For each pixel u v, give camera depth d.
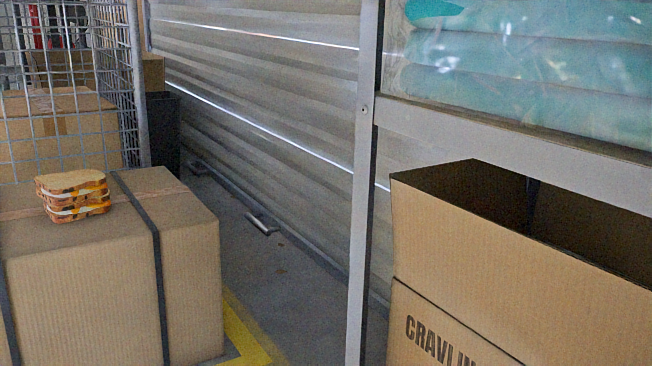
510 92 0.500
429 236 0.649
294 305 1.336
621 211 0.759
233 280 1.447
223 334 1.123
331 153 1.435
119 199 1.120
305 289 1.412
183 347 1.080
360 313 0.743
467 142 0.524
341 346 1.181
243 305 1.330
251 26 1.778
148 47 2.910
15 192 1.145
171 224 1.003
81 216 1.016
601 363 0.481
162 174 1.288
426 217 0.644
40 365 0.937
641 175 0.382
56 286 0.912
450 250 0.621
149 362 1.050
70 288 0.925
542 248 0.505
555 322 0.514
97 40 1.751
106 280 0.955
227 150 2.120
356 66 1.274
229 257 1.576
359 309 0.744
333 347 1.177
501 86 0.509
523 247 0.525
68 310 0.935
